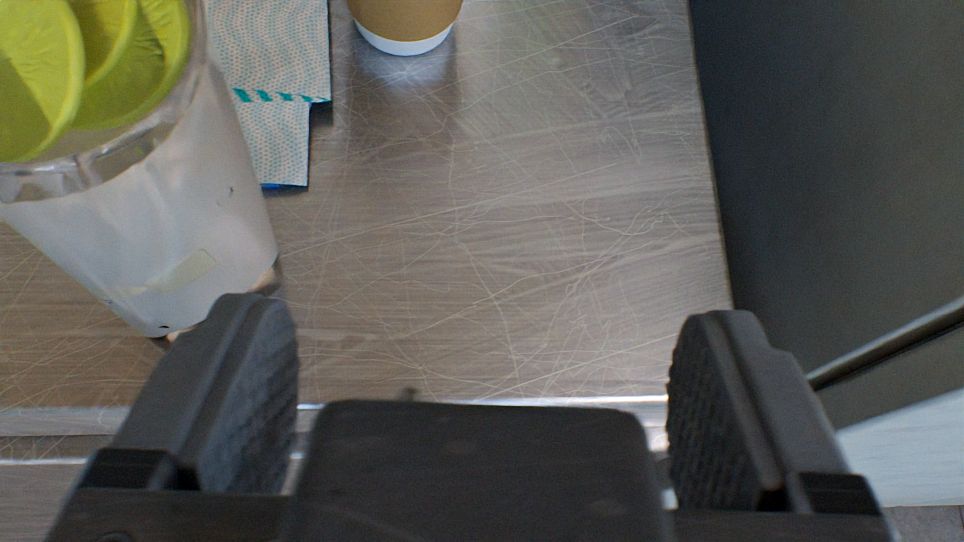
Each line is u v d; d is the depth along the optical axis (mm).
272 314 141
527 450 70
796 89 554
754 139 619
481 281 320
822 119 520
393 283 316
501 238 327
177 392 118
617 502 65
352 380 301
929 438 526
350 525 63
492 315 316
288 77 325
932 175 413
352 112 341
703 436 136
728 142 668
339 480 67
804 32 544
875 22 463
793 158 558
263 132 322
